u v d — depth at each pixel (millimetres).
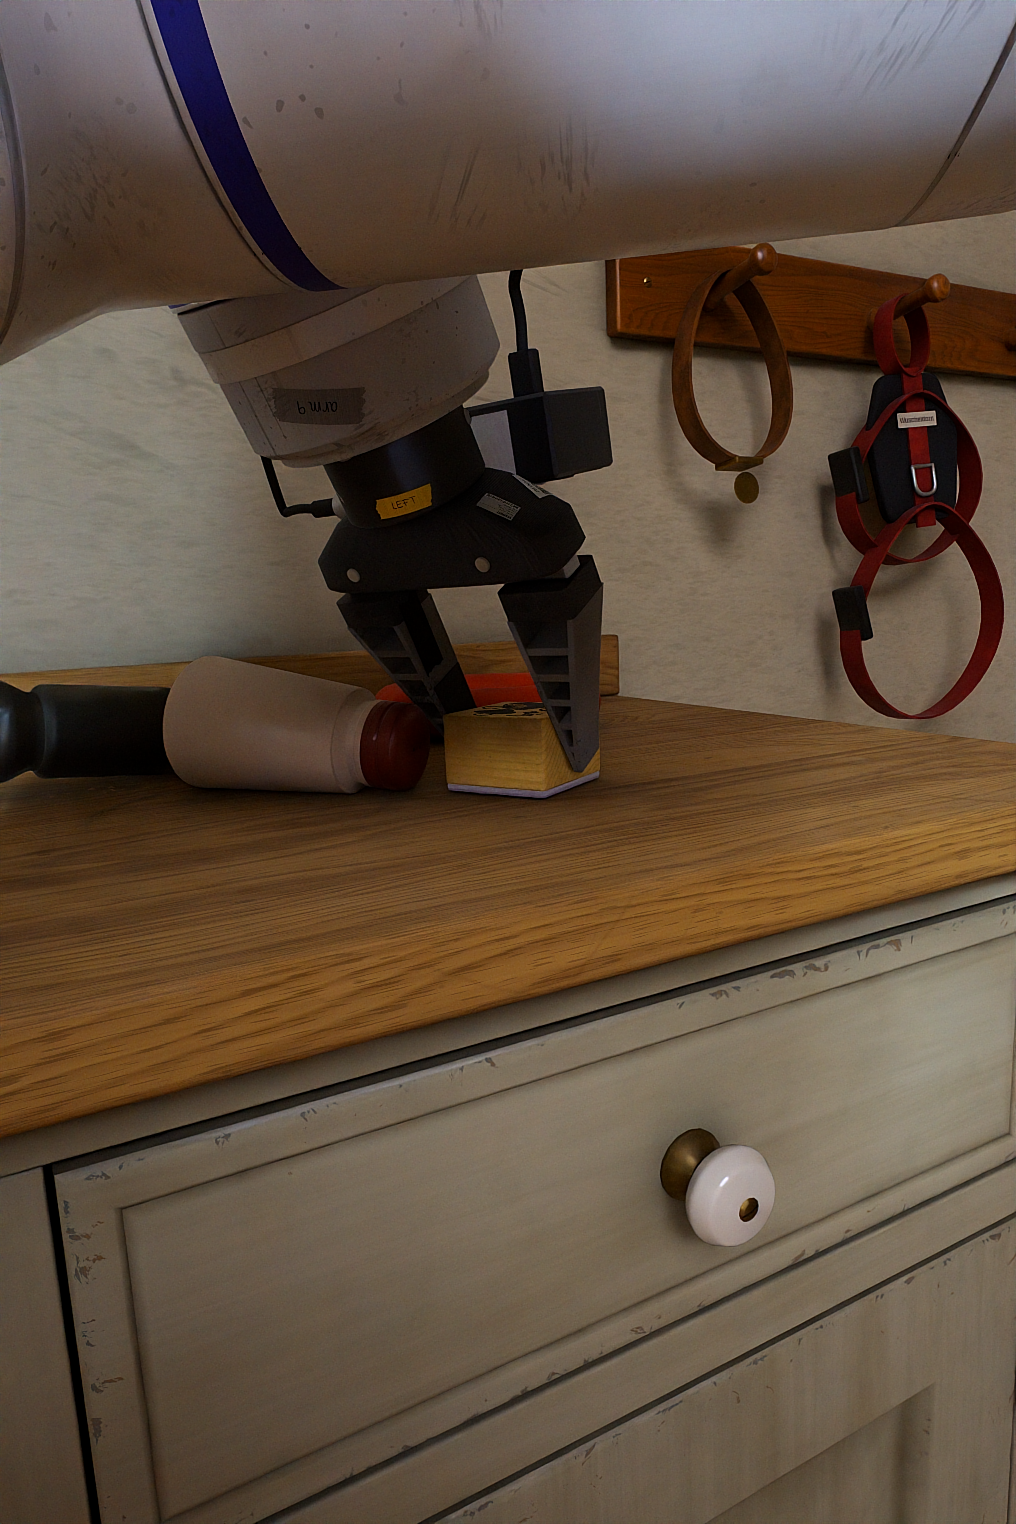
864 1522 413
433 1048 276
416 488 328
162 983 217
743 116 139
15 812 413
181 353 631
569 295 760
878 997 363
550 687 380
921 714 940
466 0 130
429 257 172
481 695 550
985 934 390
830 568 931
